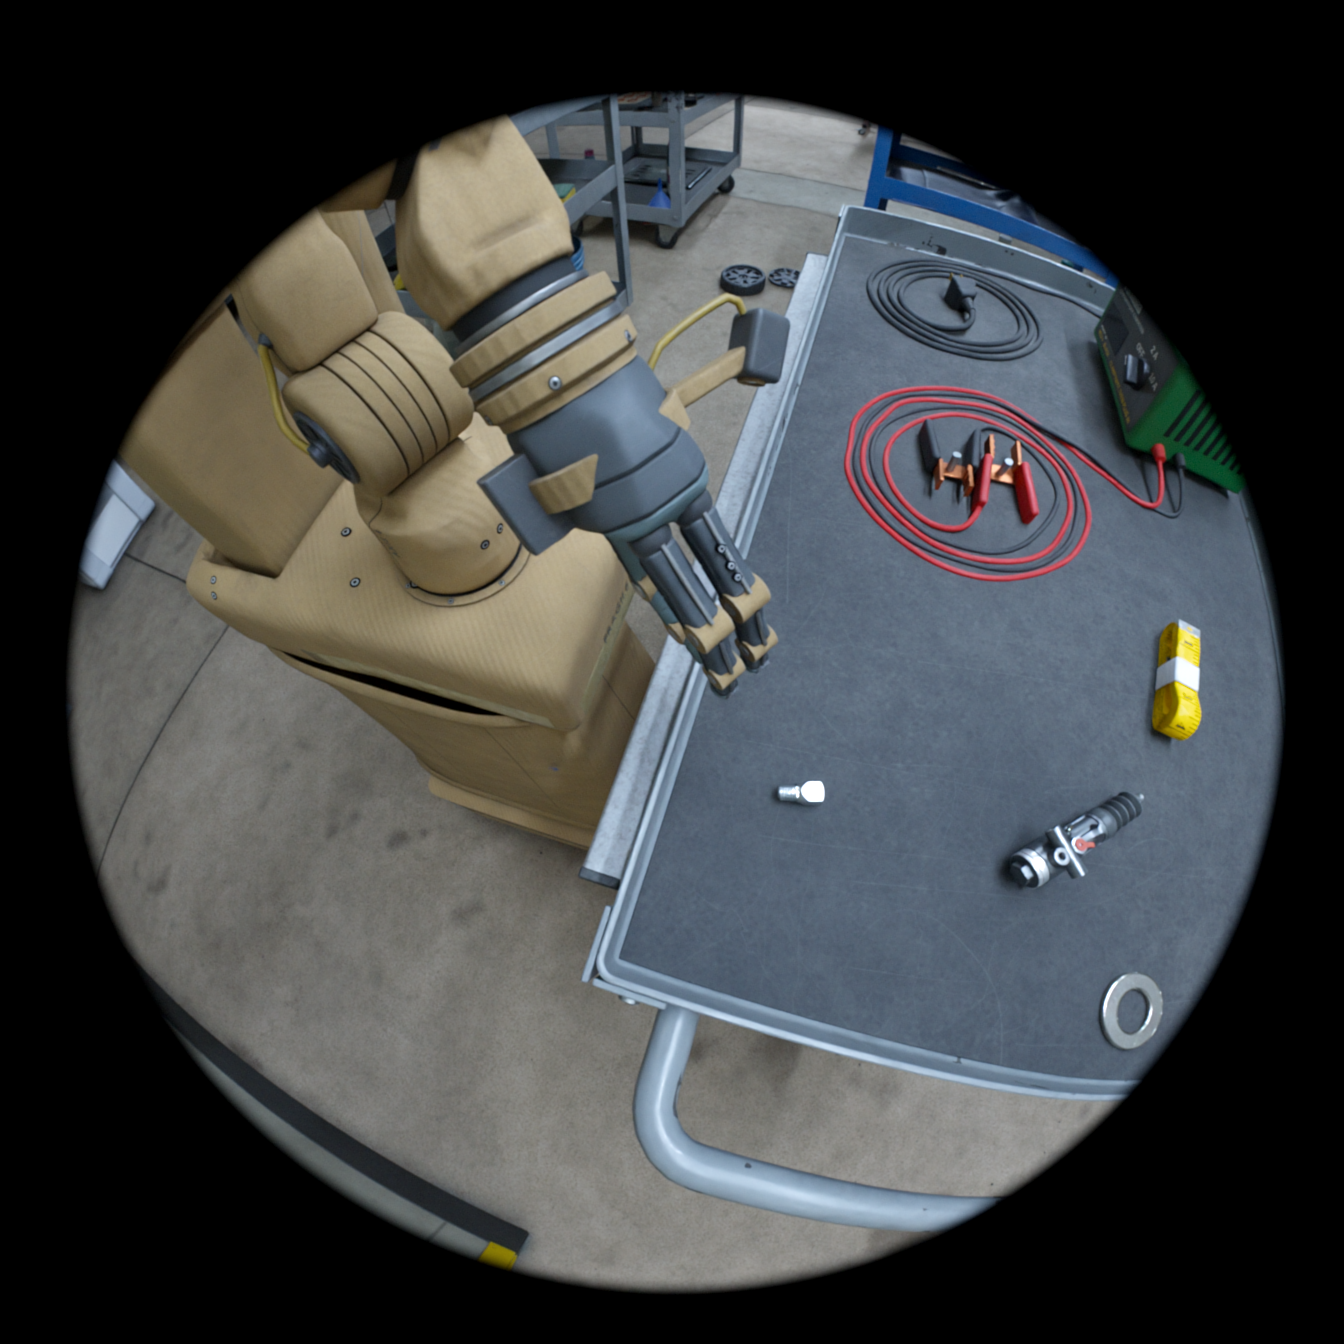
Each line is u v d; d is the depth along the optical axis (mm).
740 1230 846
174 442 317
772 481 432
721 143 2597
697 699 359
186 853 1129
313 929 1069
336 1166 781
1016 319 529
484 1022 1003
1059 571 395
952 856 316
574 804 816
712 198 2249
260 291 212
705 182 2062
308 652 500
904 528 412
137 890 1089
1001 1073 265
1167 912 296
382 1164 864
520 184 129
